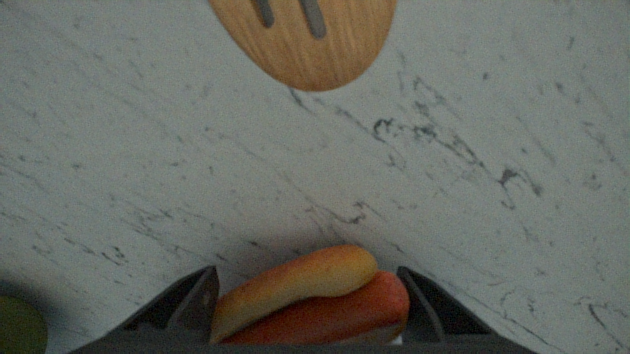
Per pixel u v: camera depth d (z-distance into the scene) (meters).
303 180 0.128
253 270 0.153
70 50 0.106
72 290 0.163
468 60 0.104
